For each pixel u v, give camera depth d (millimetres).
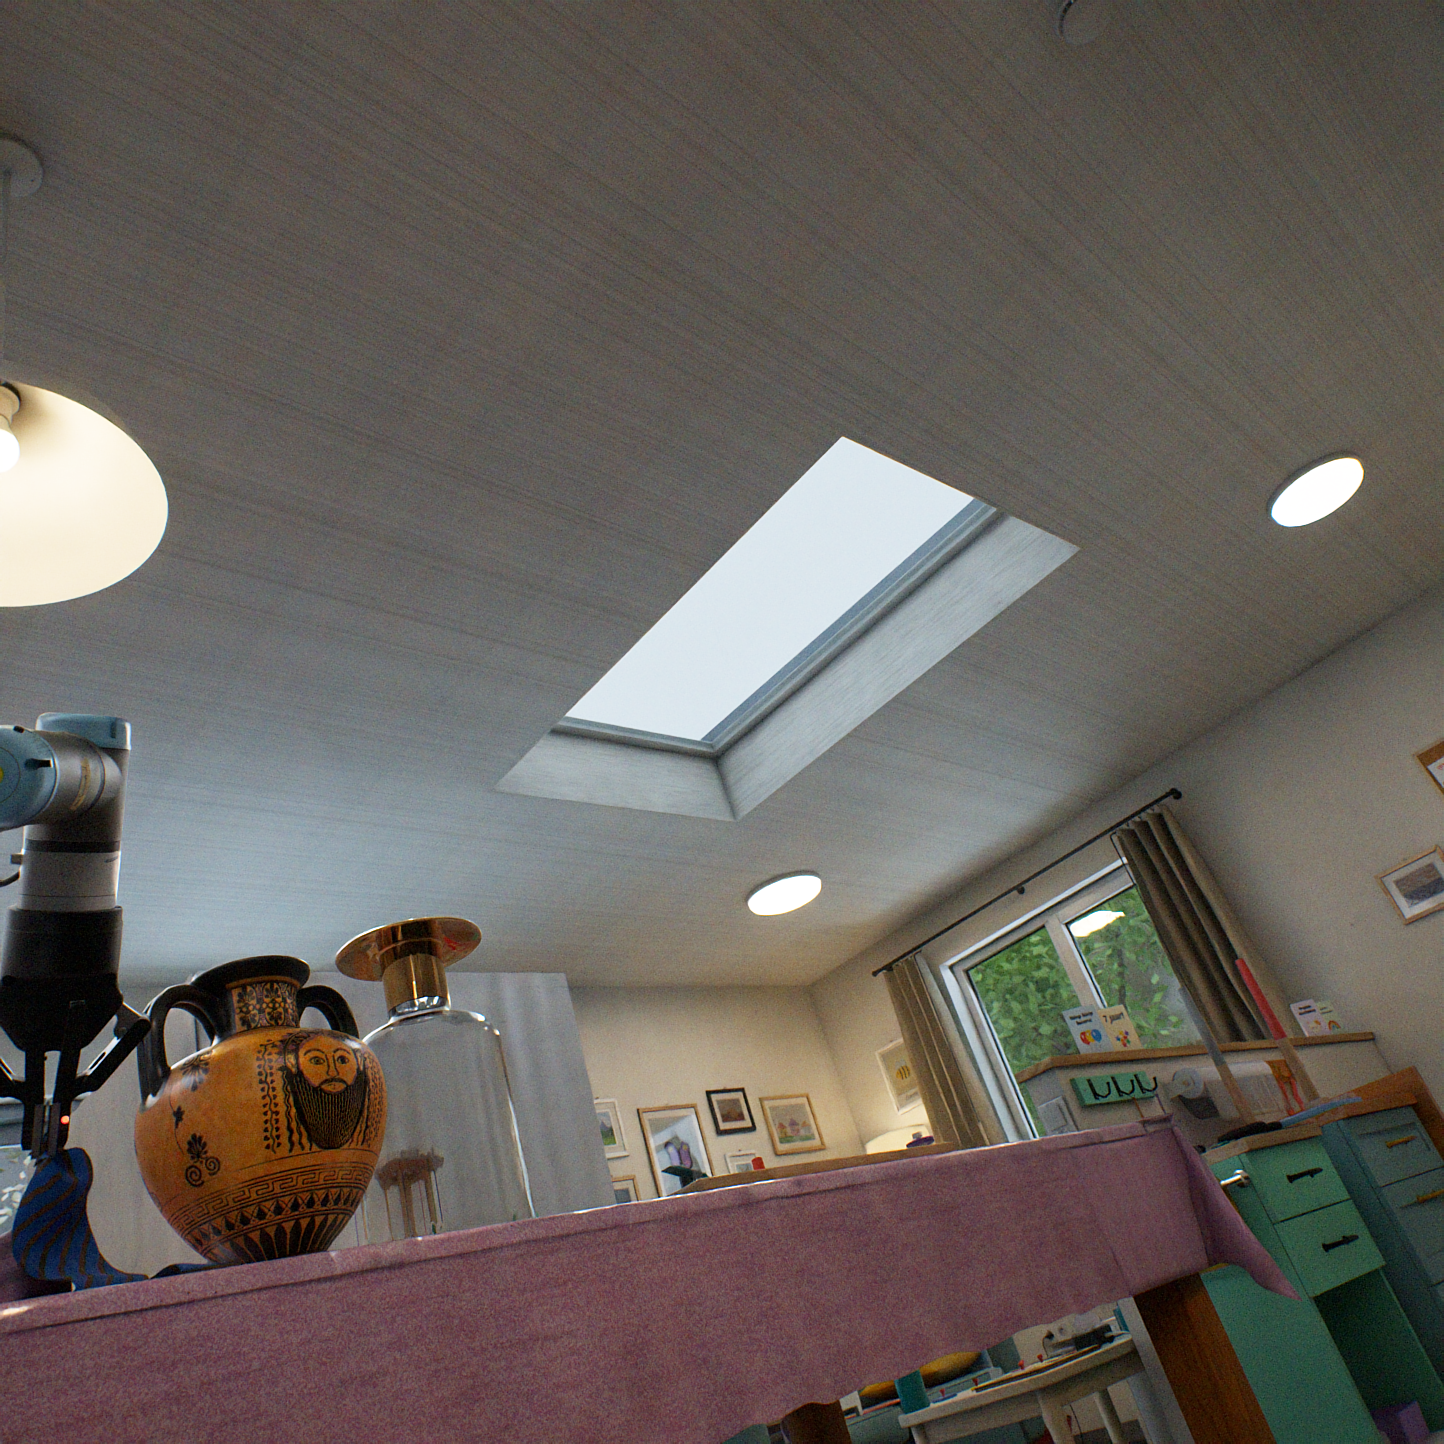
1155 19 2251
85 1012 824
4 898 3695
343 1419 766
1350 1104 3095
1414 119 2647
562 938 5278
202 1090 896
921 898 6228
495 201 2179
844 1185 1174
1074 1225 1372
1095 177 2529
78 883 816
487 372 2505
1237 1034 5030
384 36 1884
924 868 5854
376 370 2420
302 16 1826
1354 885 4842
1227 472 3637
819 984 6911
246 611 2912
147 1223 2489
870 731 4426
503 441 2682
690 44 2036
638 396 2684
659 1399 915
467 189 2143
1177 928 5234
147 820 3557
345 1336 798
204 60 1838
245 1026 982
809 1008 6874
